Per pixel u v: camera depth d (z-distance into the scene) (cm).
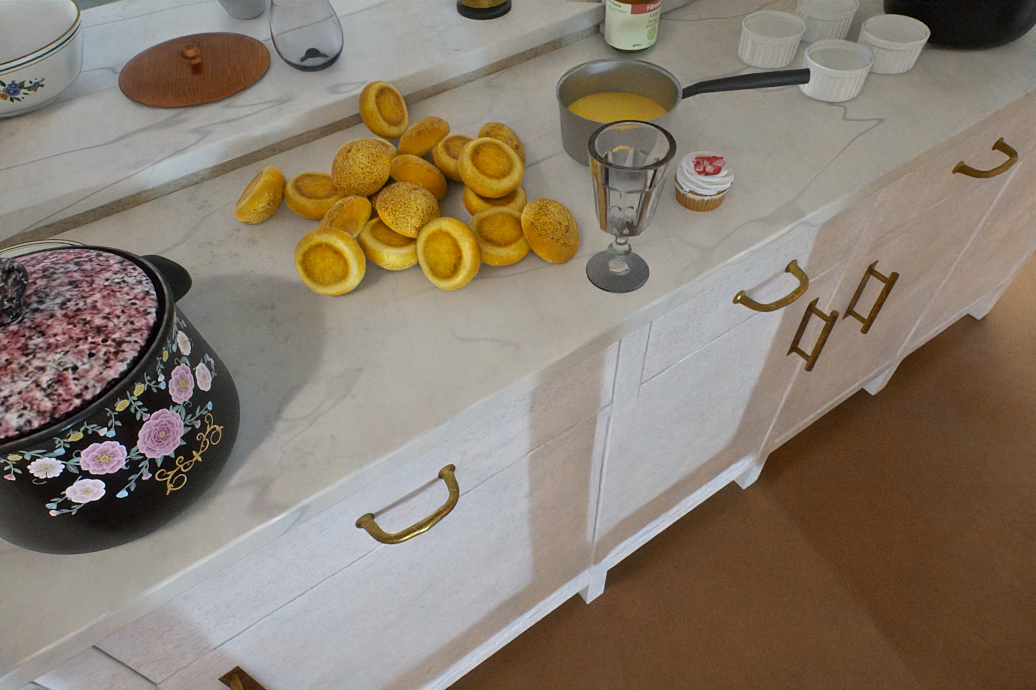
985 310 183.2
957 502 152.4
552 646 135.4
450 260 71.1
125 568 54.7
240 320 71.6
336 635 82.9
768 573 143.4
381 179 78.2
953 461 158.9
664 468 115.0
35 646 51.1
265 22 104.4
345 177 77.9
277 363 67.7
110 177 80.1
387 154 79.5
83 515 50.2
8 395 44.7
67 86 89.2
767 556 145.7
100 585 53.9
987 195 121.1
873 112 92.2
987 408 167.9
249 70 93.1
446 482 71.2
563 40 106.7
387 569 79.7
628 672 132.0
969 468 157.6
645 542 136.1
